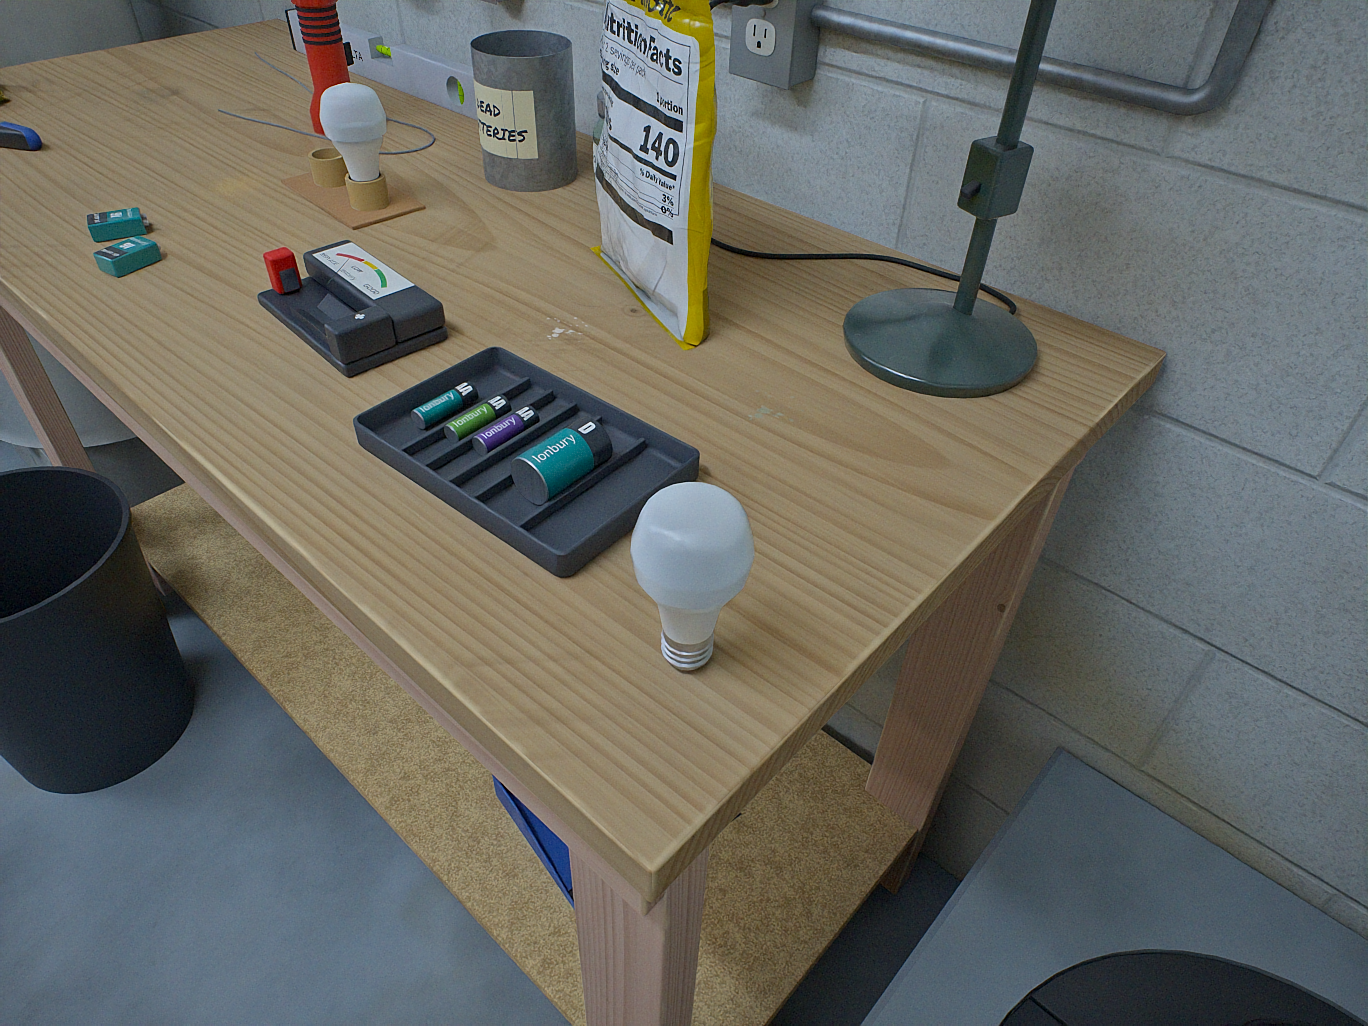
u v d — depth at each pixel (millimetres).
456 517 566
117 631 1257
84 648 1217
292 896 1271
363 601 511
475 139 1058
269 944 1221
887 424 654
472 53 886
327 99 823
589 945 667
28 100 1115
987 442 641
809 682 477
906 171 841
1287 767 866
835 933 1075
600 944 647
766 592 525
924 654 1013
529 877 1116
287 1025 1147
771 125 918
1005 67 719
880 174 861
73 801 1370
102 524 1383
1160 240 720
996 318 736
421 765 1229
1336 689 797
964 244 836
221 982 1183
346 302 731
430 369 691
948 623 964
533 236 869
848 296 797
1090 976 855
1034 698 1046
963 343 698
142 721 1363
